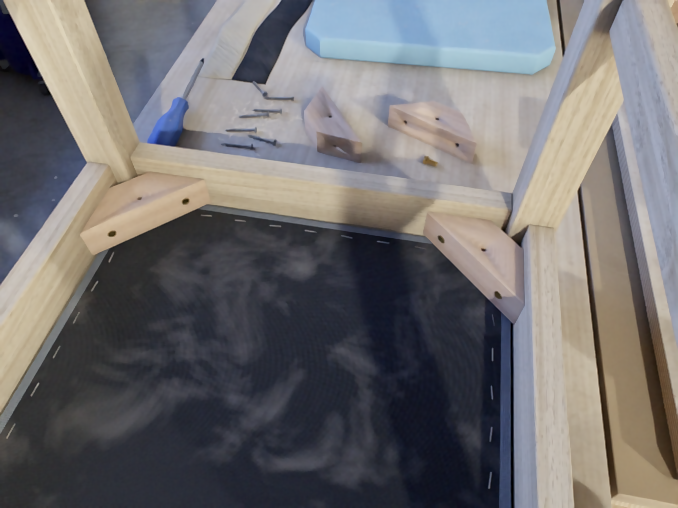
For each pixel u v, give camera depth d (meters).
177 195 0.489
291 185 0.479
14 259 1.537
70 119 0.448
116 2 2.447
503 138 0.652
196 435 0.382
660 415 0.439
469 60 0.727
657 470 0.412
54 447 0.377
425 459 0.371
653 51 0.241
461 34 0.738
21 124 1.910
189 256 0.481
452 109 0.636
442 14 0.771
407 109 0.636
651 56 0.240
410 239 0.493
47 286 0.425
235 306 0.449
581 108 0.347
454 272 0.470
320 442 0.379
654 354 0.473
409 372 0.412
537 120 0.673
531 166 0.404
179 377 0.409
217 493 0.358
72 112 0.441
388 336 0.431
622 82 0.269
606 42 0.310
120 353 0.422
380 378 0.409
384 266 0.474
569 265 0.533
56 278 0.434
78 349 0.424
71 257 0.450
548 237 0.431
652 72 0.235
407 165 0.622
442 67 0.743
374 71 0.739
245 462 0.370
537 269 0.412
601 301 0.507
